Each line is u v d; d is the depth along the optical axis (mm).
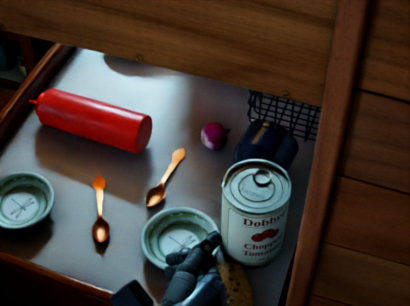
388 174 500
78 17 504
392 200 518
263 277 834
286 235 876
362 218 545
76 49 1123
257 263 836
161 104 1035
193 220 875
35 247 861
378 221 541
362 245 570
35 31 531
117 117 936
